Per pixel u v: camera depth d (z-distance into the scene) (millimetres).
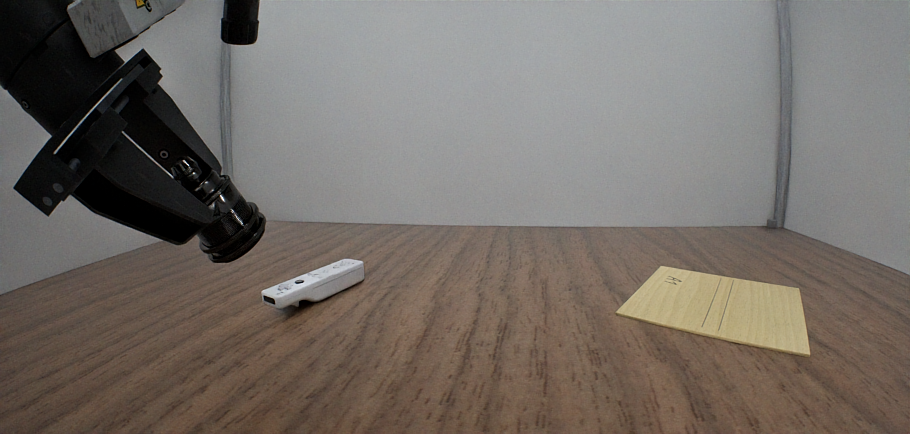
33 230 367
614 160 814
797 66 706
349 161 855
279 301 368
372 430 222
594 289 475
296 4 804
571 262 588
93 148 114
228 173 863
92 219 489
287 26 814
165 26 625
